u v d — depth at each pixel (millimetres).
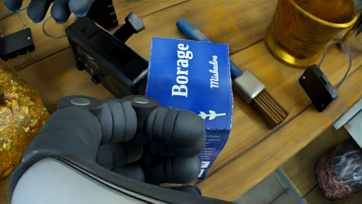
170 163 166
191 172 165
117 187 57
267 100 354
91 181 58
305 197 999
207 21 434
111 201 53
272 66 404
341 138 1143
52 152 75
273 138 346
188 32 399
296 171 1049
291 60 400
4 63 307
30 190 56
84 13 247
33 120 274
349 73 419
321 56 428
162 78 217
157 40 234
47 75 356
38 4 240
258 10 462
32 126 273
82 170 61
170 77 218
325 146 1116
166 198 54
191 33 397
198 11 443
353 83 409
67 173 59
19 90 275
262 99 353
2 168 250
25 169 65
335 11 372
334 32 336
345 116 647
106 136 119
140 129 130
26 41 364
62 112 103
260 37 430
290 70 404
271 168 327
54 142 79
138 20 289
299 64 400
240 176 318
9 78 275
